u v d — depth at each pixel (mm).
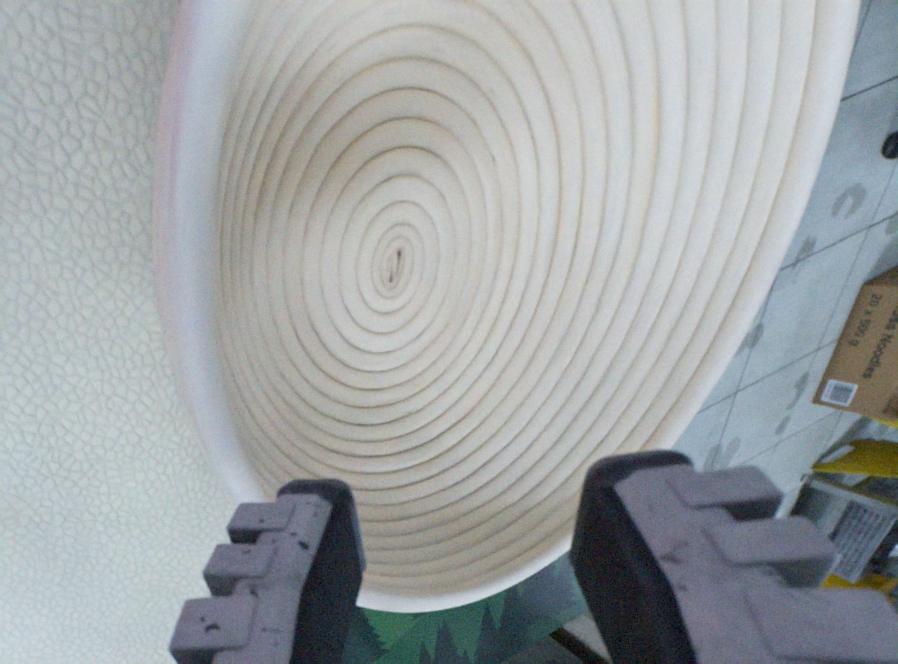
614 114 191
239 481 132
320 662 72
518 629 423
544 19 171
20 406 185
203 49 87
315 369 213
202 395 117
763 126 177
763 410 2017
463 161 198
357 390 228
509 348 243
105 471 210
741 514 67
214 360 114
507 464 245
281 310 194
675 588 62
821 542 59
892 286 1775
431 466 242
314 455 214
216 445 125
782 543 60
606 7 168
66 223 163
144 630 262
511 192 212
